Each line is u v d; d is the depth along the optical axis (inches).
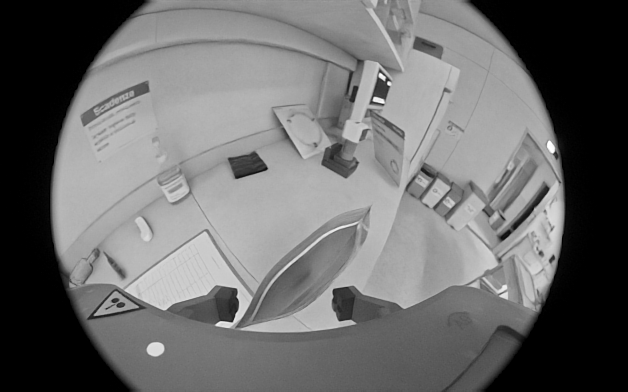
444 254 55.21
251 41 10.78
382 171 25.27
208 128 15.59
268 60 15.19
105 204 6.98
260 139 23.15
